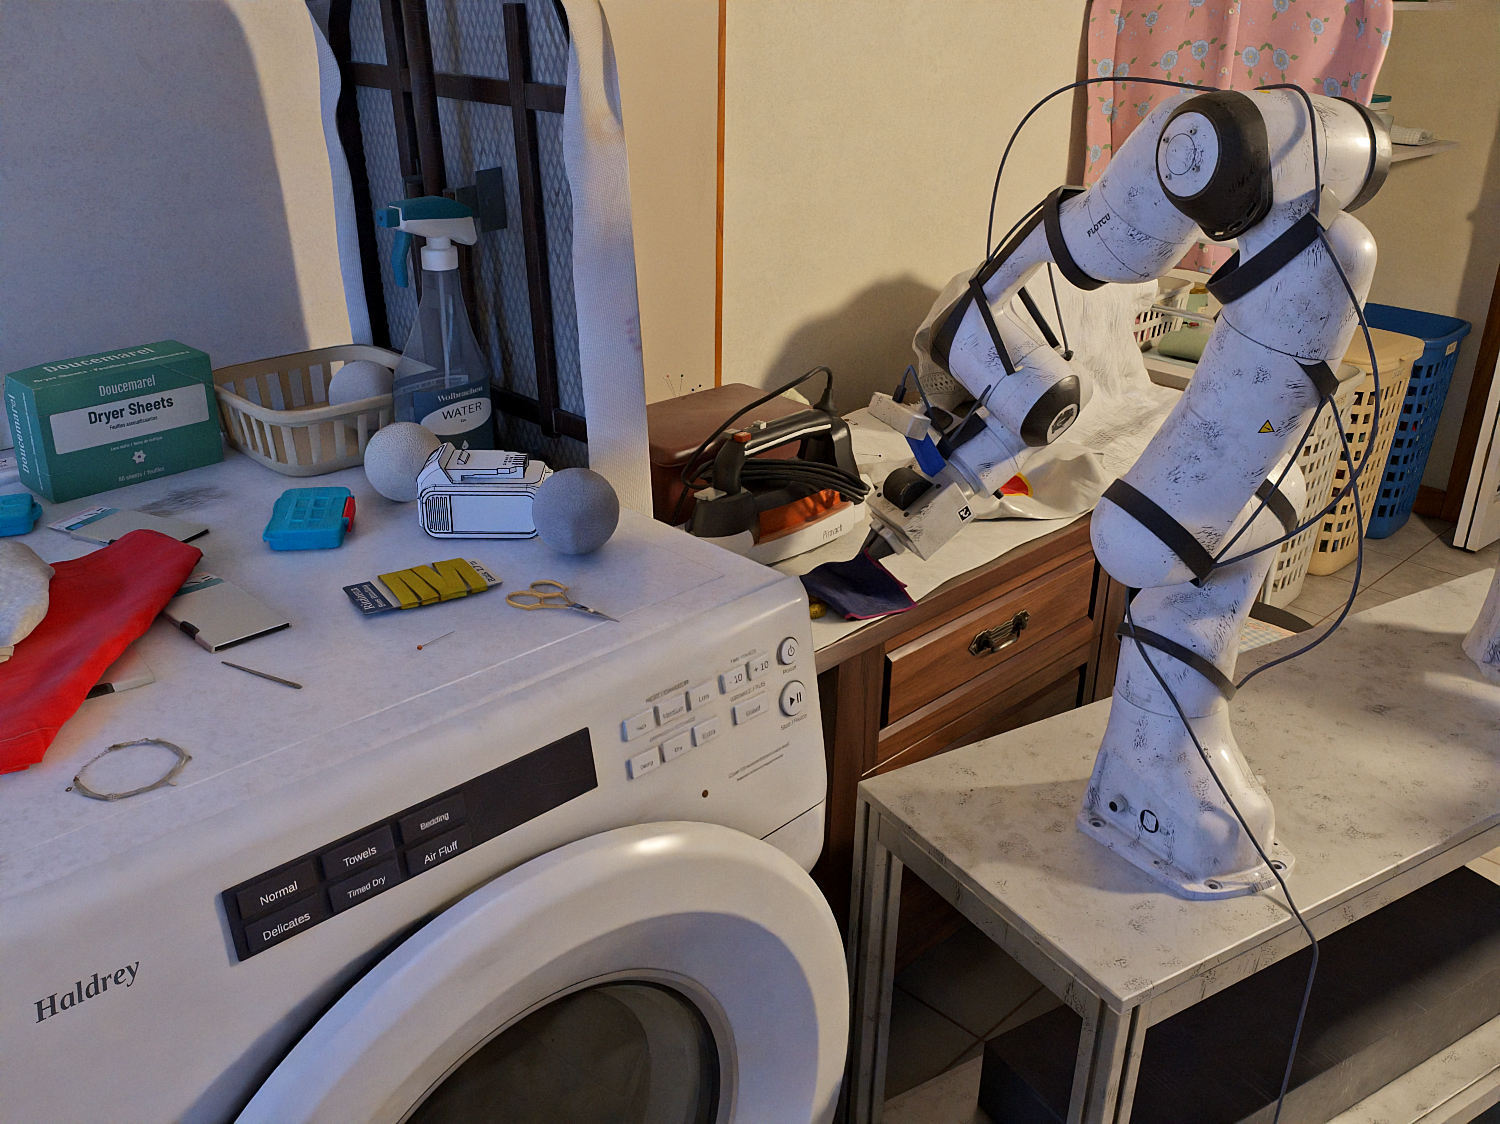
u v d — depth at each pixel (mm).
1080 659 1983
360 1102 814
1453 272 3716
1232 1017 1679
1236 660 1338
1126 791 1357
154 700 925
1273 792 1457
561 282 1332
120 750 867
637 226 1904
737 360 2180
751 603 1086
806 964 1130
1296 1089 1575
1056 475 1894
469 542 1184
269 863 806
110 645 949
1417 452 3852
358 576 1116
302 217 1585
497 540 1190
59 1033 733
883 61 2216
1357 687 1674
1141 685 1328
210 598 1057
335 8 1423
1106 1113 1214
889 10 2190
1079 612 1937
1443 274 3736
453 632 1028
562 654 1001
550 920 889
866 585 1587
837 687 1557
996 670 1824
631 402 1306
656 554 1169
